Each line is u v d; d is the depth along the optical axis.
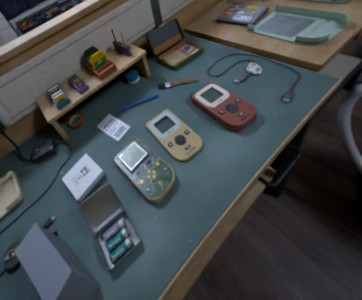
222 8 0.971
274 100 0.545
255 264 0.866
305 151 1.093
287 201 0.972
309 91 0.537
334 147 1.076
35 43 0.610
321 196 0.958
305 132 0.673
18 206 0.544
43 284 0.315
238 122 0.498
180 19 0.942
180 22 0.950
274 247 0.885
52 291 0.306
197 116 0.576
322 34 0.673
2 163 0.667
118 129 0.623
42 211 0.515
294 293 0.801
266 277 0.838
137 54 0.690
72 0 0.802
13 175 0.594
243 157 0.467
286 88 0.561
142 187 0.465
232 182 0.439
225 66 0.683
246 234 0.931
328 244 0.859
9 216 0.533
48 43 0.644
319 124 1.169
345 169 1.005
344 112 0.666
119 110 0.671
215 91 0.590
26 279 0.430
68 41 0.665
